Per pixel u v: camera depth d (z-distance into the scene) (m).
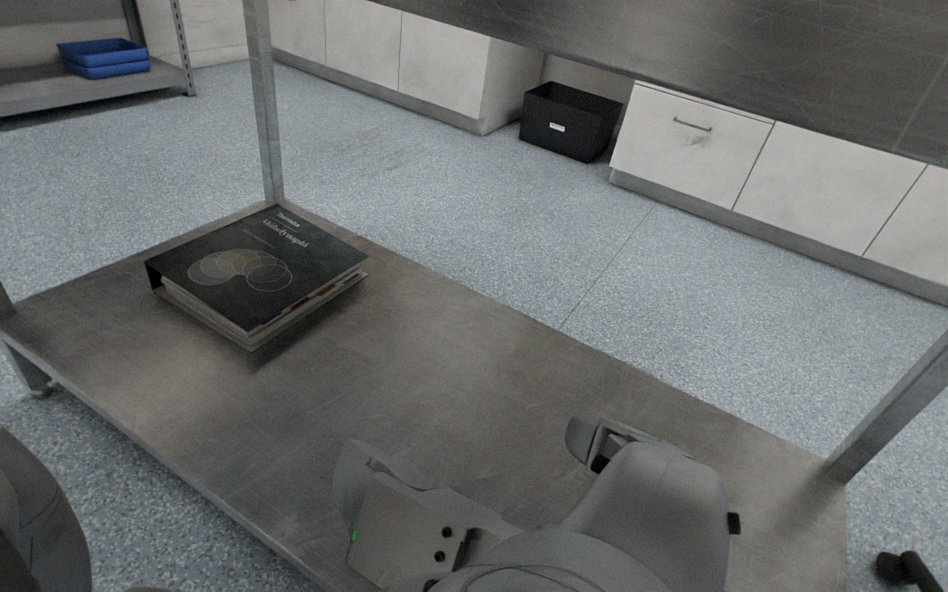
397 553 0.143
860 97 0.140
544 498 0.784
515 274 1.592
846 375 1.443
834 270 1.915
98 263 1.352
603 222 1.942
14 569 0.168
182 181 1.732
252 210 1.287
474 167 2.155
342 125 2.299
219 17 2.602
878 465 1.201
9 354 0.939
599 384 0.991
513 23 0.177
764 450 0.921
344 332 1.000
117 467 0.933
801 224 1.874
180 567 0.821
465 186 2.007
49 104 1.872
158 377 0.854
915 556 0.941
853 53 0.136
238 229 1.096
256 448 0.779
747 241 1.995
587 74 2.604
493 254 1.661
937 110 0.133
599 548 0.100
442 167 2.110
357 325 1.020
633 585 0.090
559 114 2.301
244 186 1.766
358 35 2.449
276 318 0.969
